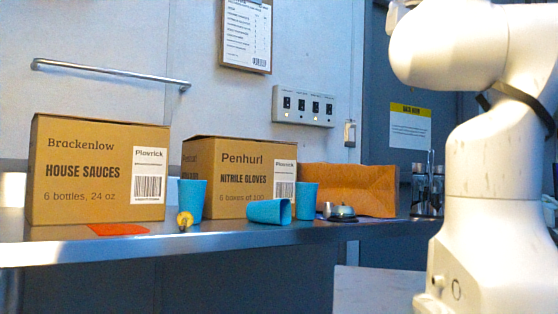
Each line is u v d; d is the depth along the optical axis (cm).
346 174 120.4
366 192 119.1
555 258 39.9
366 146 190.3
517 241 41.5
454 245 45.7
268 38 158.6
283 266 163.5
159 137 93.0
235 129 153.2
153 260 134.8
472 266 41.3
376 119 211.1
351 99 187.2
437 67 48.0
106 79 128.3
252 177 104.4
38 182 78.3
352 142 186.3
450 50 46.6
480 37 45.8
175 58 141.1
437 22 47.2
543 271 38.3
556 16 45.0
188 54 143.8
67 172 81.5
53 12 120.4
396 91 220.4
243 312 152.8
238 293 151.9
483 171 45.5
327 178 122.5
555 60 44.3
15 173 110.6
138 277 132.0
